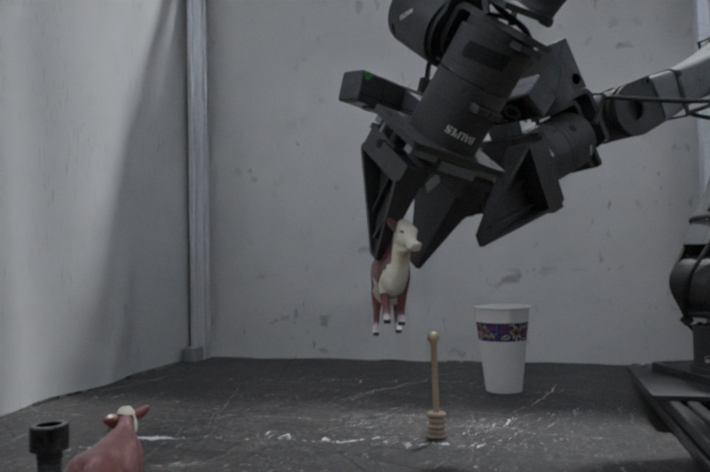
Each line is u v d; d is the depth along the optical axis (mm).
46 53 947
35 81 930
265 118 1313
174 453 646
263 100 1316
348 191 1264
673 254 1111
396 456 620
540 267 1166
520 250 1170
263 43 1320
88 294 1007
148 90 1195
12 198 870
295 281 1282
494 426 723
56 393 952
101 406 873
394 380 1016
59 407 873
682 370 788
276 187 1299
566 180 1159
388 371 1101
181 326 1278
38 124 933
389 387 960
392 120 519
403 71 1239
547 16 498
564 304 1153
